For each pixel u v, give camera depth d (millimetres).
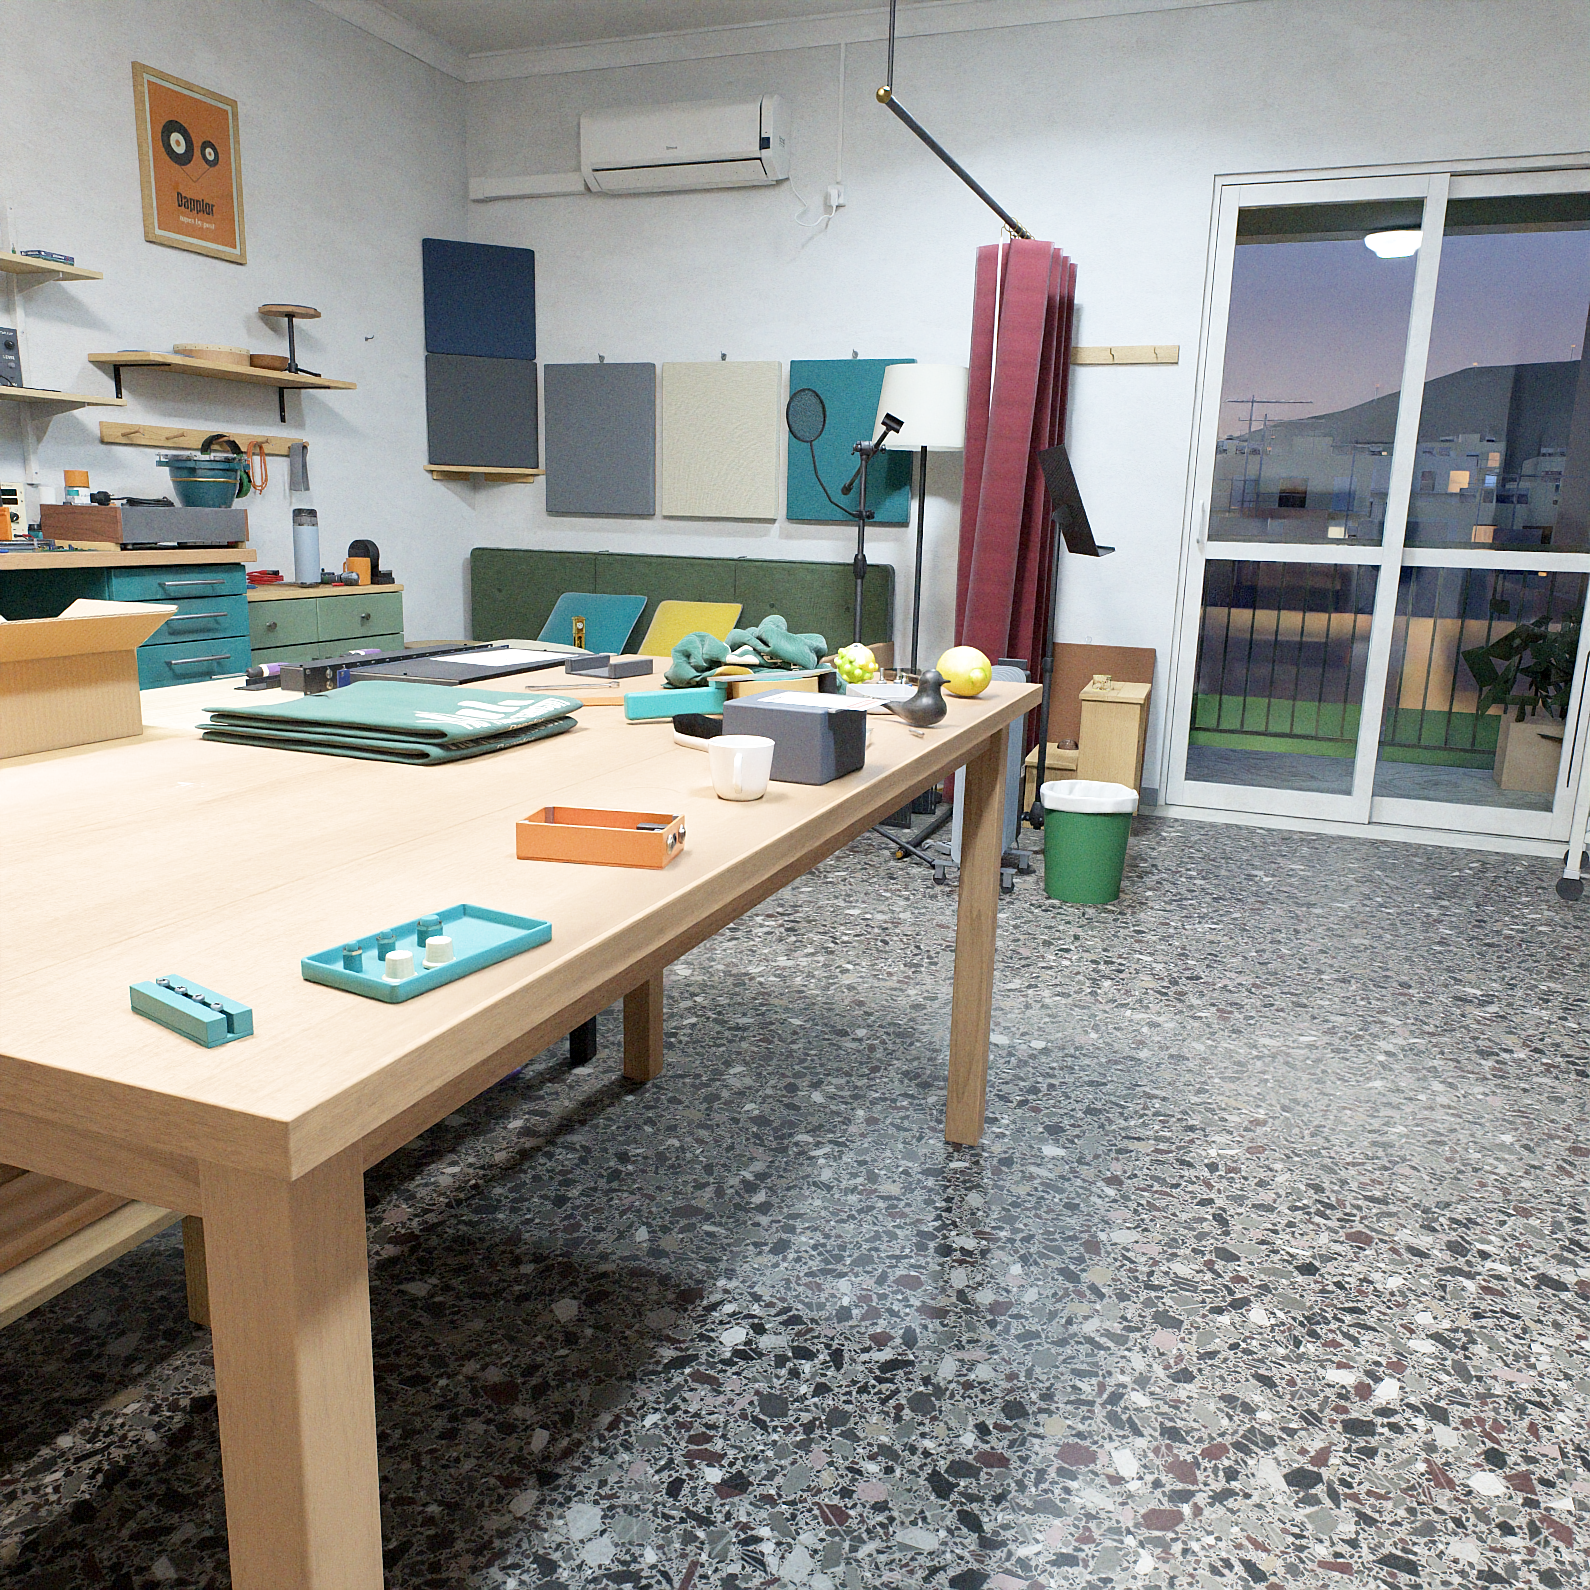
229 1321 654
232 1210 637
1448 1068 2583
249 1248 638
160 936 784
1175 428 4616
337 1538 686
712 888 952
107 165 3853
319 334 4728
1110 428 4695
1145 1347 1682
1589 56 3982
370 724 1339
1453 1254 1919
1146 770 4885
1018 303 4151
